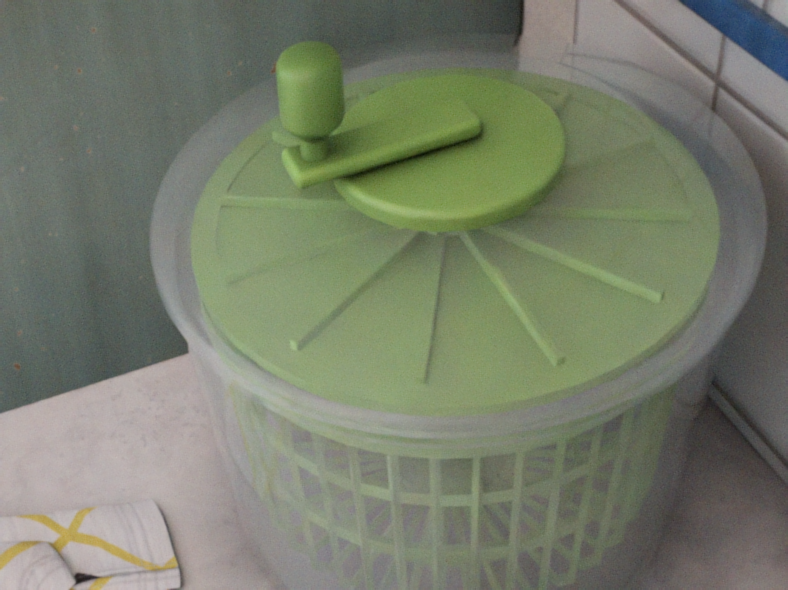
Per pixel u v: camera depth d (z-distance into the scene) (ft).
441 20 2.324
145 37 2.125
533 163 1.516
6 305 2.292
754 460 1.899
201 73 2.197
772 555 1.762
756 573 1.741
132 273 2.356
